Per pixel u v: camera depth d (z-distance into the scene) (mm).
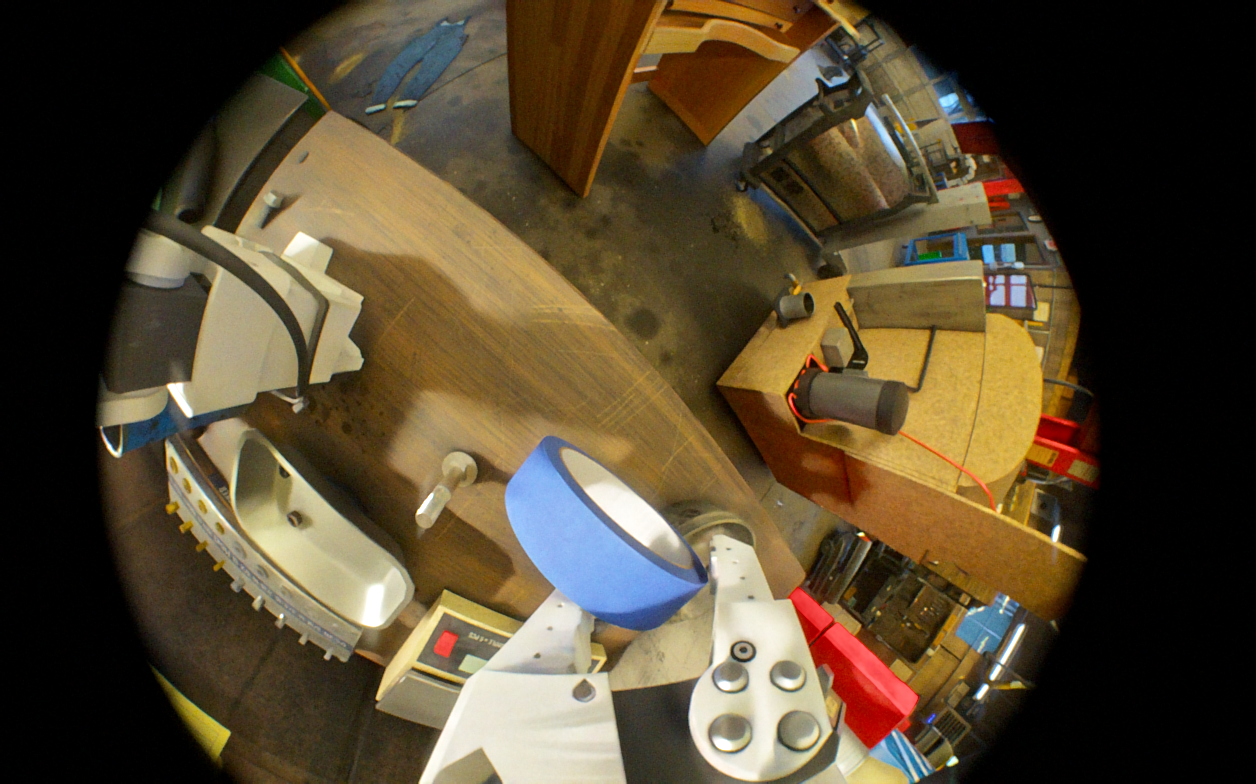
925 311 412
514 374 148
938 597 1489
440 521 161
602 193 827
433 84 399
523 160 703
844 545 1879
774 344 874
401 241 106
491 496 166
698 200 912
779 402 747
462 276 124
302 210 69
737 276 1069
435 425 144
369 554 140
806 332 752
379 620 128
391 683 137
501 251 125
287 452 94
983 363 232
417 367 132
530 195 769
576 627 56
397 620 175
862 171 409
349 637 136
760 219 998
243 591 100
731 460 1363
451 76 402
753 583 59
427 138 541
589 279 935
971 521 209
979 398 239
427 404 139
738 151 842
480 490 163
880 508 564
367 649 177
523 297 137
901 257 1431
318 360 75
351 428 128
